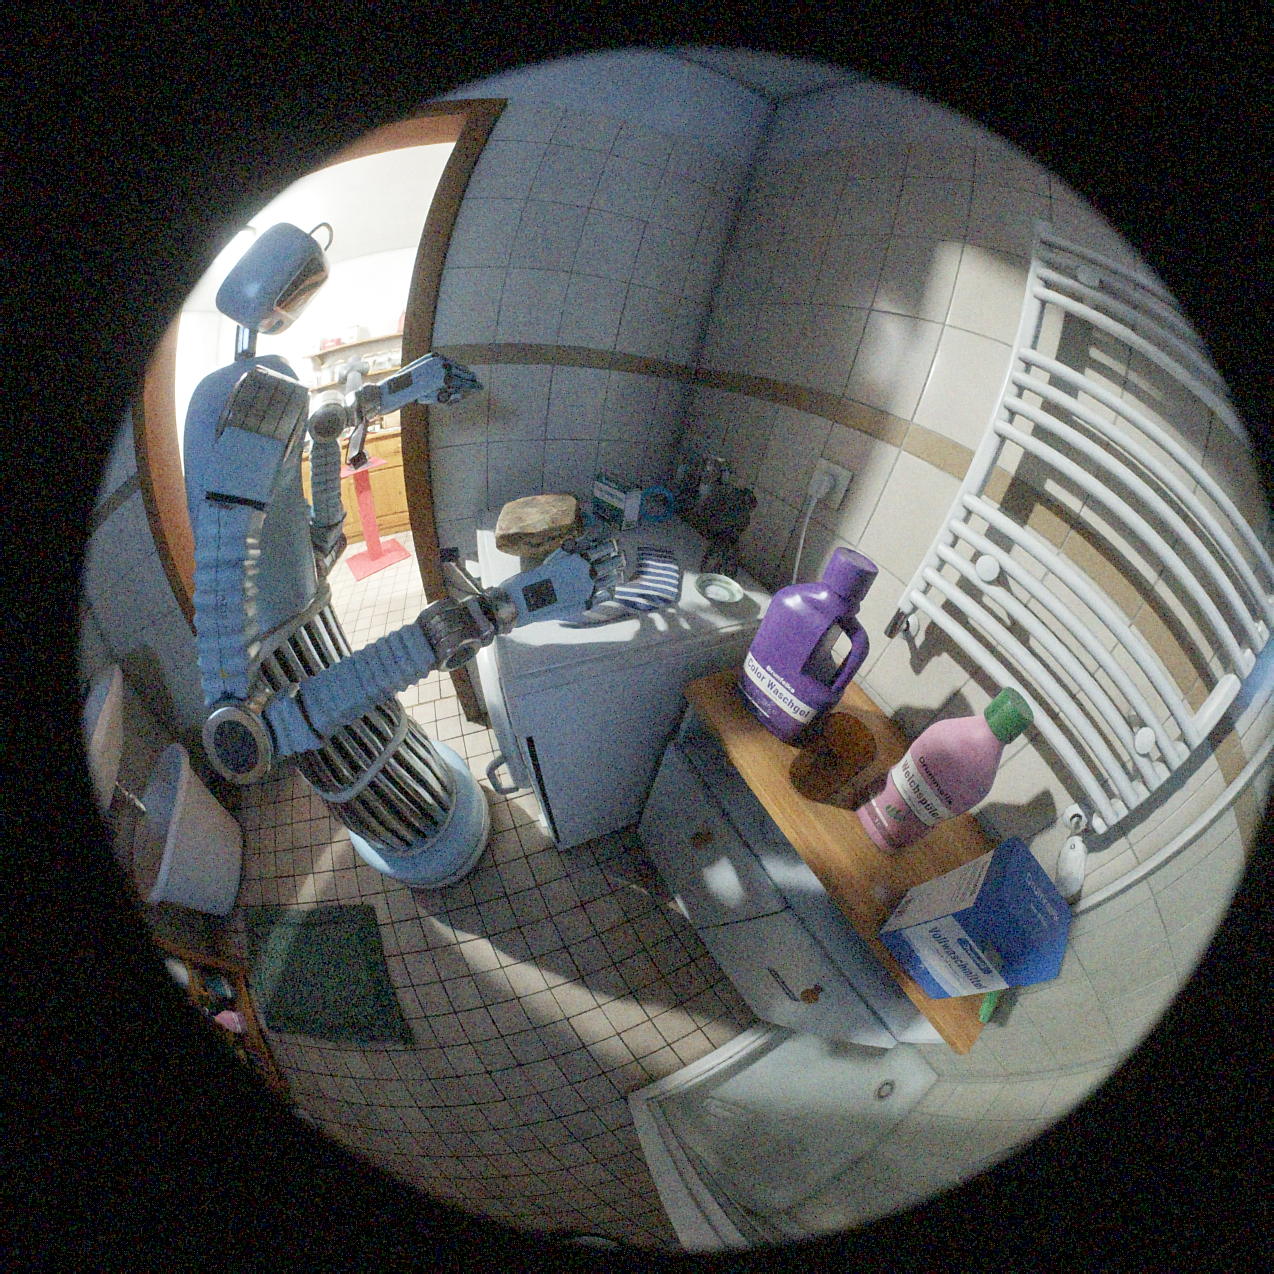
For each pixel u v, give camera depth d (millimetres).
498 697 623
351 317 896
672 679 581
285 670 288
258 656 172
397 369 1422
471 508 759
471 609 366
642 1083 423
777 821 402
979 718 269
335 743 396
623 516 743
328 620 349
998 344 219
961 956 179
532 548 552
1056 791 293
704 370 757
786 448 635
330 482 312
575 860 945
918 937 228
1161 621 133
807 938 395
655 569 649
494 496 775
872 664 593
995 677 330
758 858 492
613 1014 595
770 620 437
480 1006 500
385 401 292
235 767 120
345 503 1661
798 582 707
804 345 502
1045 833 300
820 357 487
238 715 129
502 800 1024
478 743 1153
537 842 954
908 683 533
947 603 445
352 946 442
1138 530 123
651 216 381
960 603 359
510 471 754
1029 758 341
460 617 345
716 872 592
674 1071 469
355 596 1512
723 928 631
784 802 410
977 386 285
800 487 637
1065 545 257
